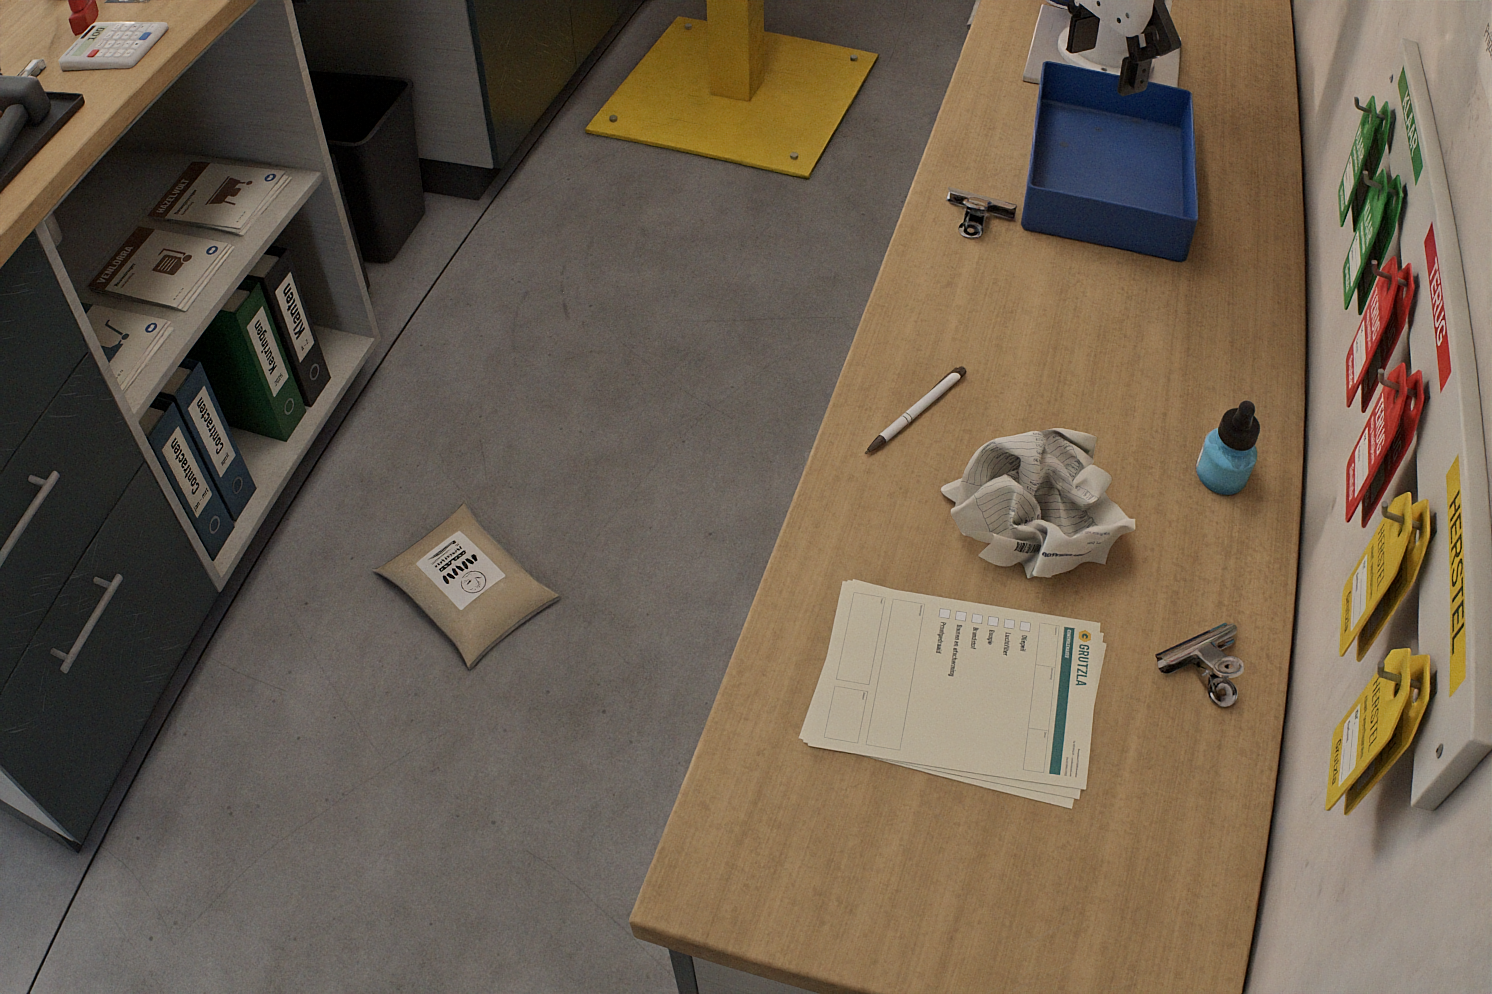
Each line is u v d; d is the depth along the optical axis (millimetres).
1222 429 1039
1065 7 1490
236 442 2163
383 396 2379
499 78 2499
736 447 2287
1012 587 1023
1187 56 1509
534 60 2631
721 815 909
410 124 2501
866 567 1038
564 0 2681
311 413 2200
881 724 949
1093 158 1360
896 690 966
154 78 1469
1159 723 944
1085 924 848
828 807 911
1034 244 1274
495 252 2618
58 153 1365
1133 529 999
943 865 881
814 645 995
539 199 2721
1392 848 619
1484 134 693
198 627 1944
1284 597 1010
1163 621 1000
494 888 1792
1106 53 1437
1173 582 1022
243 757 1916
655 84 2962
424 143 2634
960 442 1115
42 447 1475
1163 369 1168
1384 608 691
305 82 1849
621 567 2136
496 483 2247
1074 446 1068
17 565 1469
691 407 2346
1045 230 1277
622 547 2160
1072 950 836
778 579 1032
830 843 894
